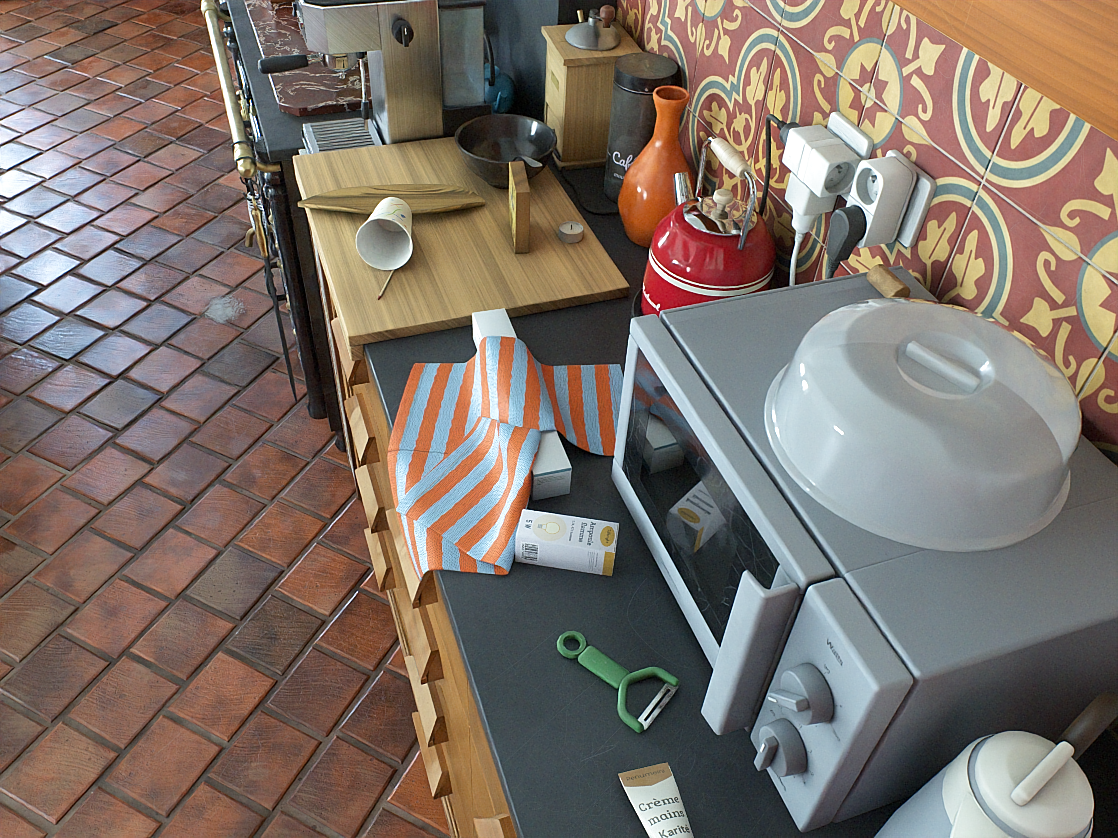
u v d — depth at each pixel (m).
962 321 0.974
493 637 0.943
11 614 1.976
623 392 0.989
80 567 2.071
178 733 1.801
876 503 0.756
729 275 1.179
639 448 0.982
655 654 0.938
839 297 0.962
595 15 1.525
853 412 0.835
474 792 1.259
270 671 1.910
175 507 2.206
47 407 2.438
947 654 0.655
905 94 0.987
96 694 1.853
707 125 1.405
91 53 3.994
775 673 0.780
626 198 1.425
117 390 2.490
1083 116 0.565
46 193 3.179
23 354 2.576
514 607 0.971
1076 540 0.737
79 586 2.035
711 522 0.869
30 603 1.998
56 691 1.854
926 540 0.730
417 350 1.267
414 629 1.369
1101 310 0.811
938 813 0.669
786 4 1.154
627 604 0.980
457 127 1.674
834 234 1.025
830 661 0.687
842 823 0.823
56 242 2.980
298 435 2.397
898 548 0.723
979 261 0.934
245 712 1.836
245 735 1.803
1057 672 0.730
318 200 1.481
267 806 1.707
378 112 1.690
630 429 0.997
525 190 1.344
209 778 1.745
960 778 0.648
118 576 2.064
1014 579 0.706
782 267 1.285
